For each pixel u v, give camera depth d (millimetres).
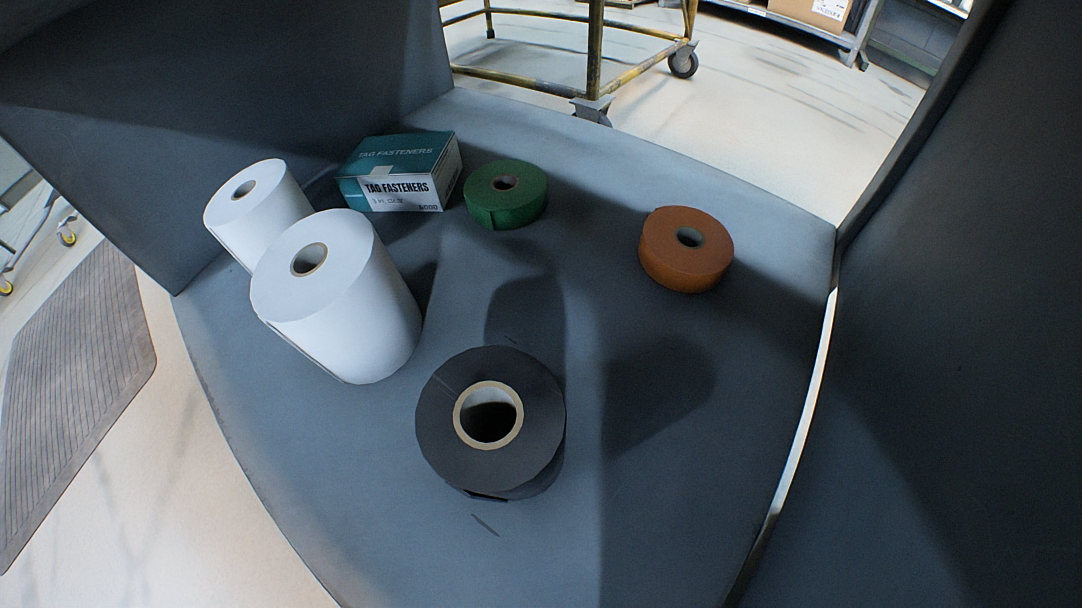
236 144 325
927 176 192
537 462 133
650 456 231
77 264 618
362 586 178
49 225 832
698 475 220
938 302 142
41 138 134
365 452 234
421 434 140
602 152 437
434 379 155
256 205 251
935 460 98
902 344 165
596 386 263
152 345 448
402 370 274
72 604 177
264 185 268
